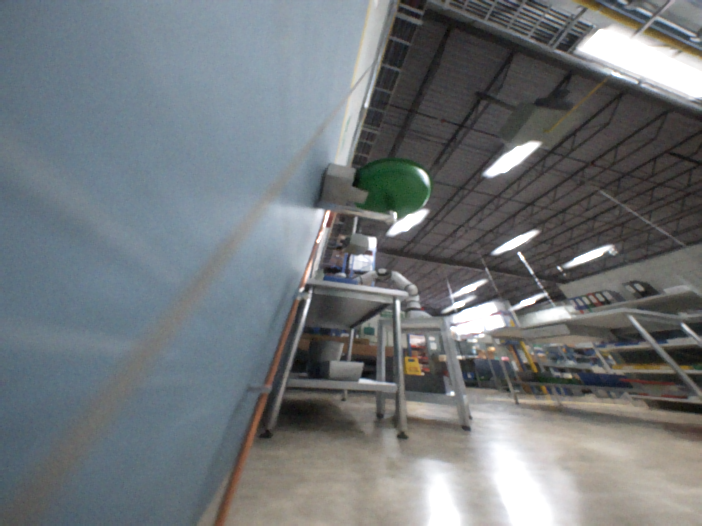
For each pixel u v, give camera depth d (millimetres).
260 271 242
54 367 60
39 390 58
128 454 103
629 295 3331
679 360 2737
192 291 116
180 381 133
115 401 84
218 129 99
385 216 608
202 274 121
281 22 128
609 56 1375
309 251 950
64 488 74
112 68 53
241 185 138
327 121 400
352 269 9172
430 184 690
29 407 56
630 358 3139
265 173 172
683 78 1451
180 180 85
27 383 54
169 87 69
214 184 109
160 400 117
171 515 186
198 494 257
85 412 73
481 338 4932
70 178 51
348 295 1125
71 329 61
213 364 181
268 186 188
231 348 218
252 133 132
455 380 1075
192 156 88
